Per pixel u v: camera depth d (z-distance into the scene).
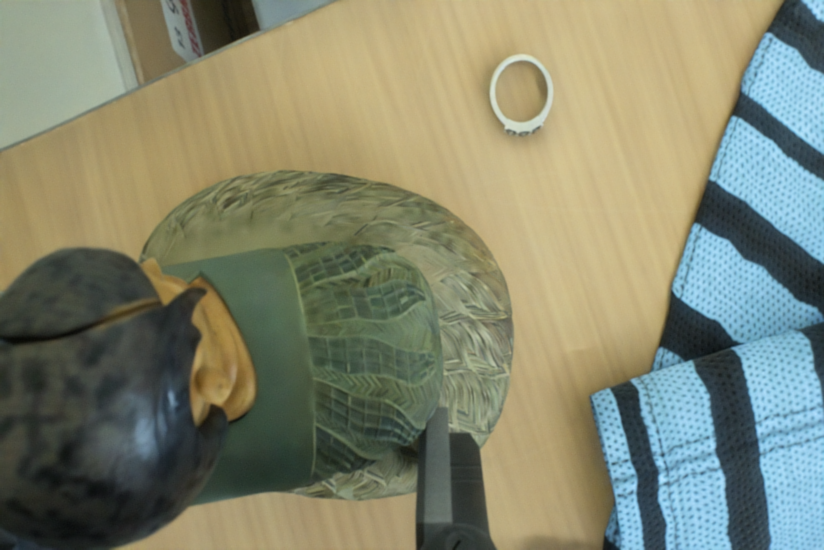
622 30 0.183
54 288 0.052
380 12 0.184
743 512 0.159
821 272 0.175
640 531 0.159
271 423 0.084
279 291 0.086
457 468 0.114
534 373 0.177
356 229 0.134
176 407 0.056
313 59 0.184
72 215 0.182
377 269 0.092
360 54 0.184
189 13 0.626
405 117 0.182
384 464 0.133
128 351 0.052
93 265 0.055
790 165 0.176
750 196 0.176
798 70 0.178
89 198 0.182
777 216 0.176
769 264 0.175
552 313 0.178
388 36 0.184
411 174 0.181
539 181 0.180
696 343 0.174
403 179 0.181
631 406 0.162
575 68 0.182
